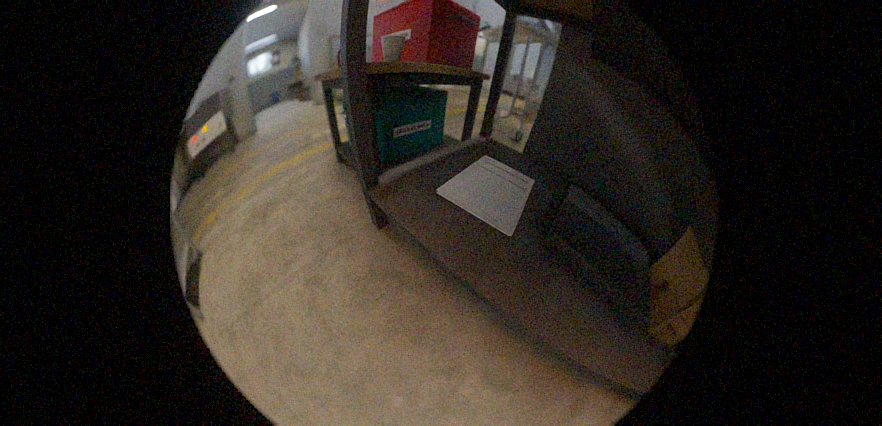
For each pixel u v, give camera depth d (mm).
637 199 389
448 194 415
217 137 661
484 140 720
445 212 377
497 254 314
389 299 381
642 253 290
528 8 262
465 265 292
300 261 394
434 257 305
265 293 281
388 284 410
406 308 372
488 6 2409
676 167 185
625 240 347
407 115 568
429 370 268
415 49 398
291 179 651
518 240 344
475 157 584
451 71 433
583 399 144
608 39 104
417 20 317
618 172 425
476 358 296
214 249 252
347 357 252
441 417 177
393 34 398
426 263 470
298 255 405
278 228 450
